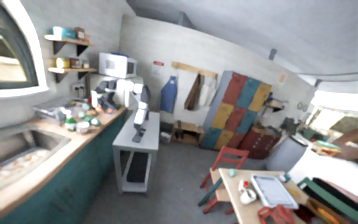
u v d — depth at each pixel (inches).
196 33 61.82
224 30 66.51
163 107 81.43
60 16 23.55
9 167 16.18
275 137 75.88
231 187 28.23
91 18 35.63
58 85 30.72
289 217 15.05
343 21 28.22
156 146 31.26
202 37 62.77
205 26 69.04
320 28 31.07
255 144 78.45
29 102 21.69
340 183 73.73
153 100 81.27
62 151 18.98
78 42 28.52
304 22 30.79
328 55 42.39
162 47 65.54
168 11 60.13
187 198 46.37
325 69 54.73
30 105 22.07
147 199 42.02
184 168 63.48
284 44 52.02
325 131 165.31
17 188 11.08
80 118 31.62
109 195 38.86
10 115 18.61
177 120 88.83
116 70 44.43
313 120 188.27
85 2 29.45
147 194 42.23
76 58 31.23
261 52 79.91
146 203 40.34
